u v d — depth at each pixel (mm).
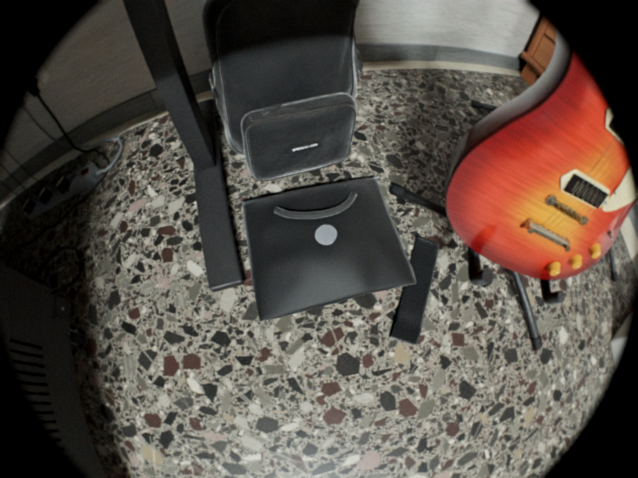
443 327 486
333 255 474
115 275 518
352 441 412
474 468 371
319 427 423
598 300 488
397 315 483
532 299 500
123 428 397
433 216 571
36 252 535
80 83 500
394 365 463
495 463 369
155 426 408
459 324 488
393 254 497
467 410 423
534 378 434
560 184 241
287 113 417
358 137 648
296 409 435
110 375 438
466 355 465
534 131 216
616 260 531
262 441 411
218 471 382
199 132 470
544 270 375
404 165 619
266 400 441
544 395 415
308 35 351
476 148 270
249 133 434
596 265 527
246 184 597
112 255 535
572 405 392
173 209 576
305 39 357
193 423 417
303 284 468
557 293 352
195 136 475
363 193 536
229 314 496
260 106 448
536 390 423
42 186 533
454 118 691
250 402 438
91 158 647
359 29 666
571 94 162
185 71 400
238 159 622
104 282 512
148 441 393
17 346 237
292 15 316
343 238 485
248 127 424
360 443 410
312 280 467
